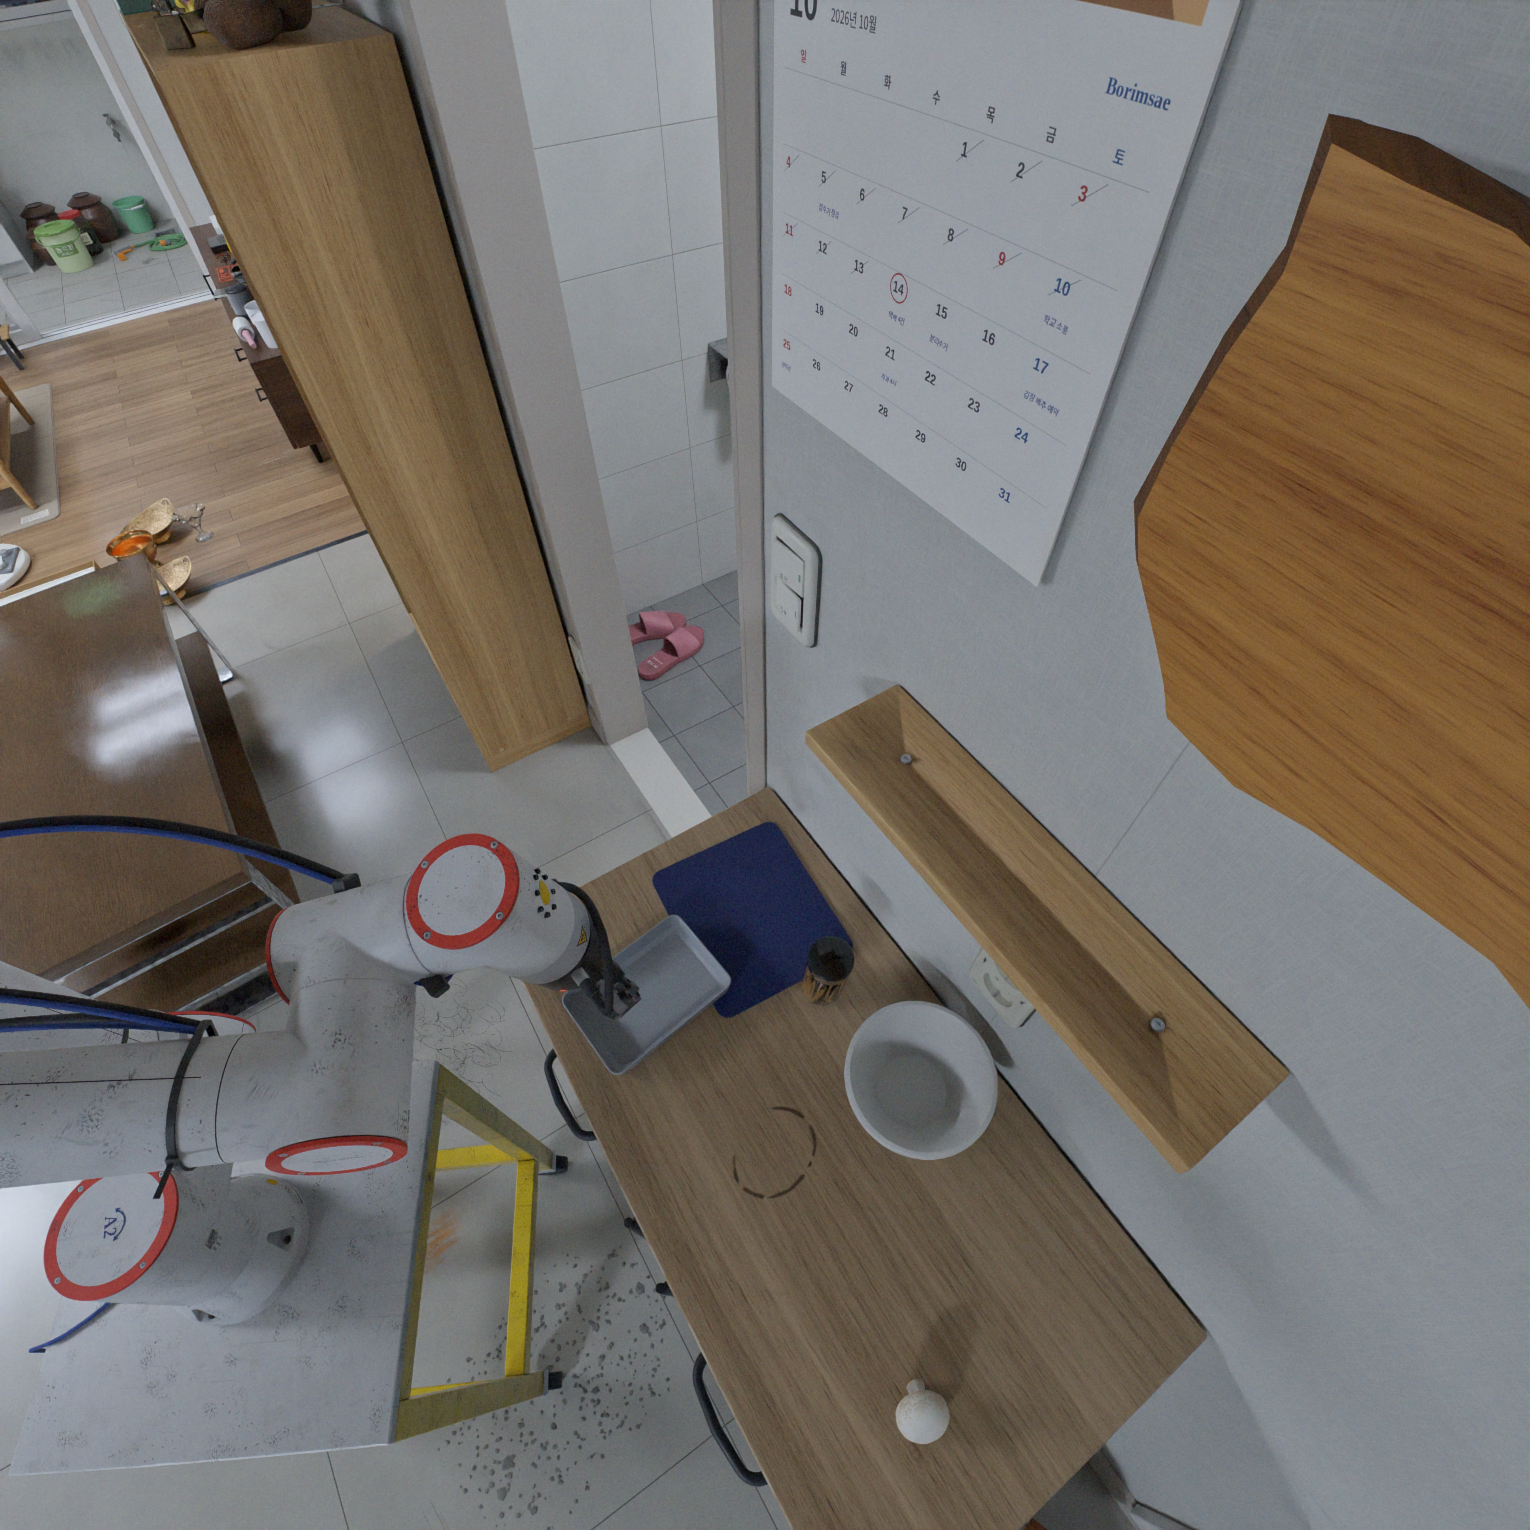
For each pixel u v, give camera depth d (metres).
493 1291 1.381
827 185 0.461
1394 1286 0.471
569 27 1.367
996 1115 0.825
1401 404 0.240
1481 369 0.218
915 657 0.629
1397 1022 0.388
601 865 1.923
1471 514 0.237
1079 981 0.505
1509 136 0.215
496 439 1.470
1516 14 0.202
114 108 4.382
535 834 1.978
